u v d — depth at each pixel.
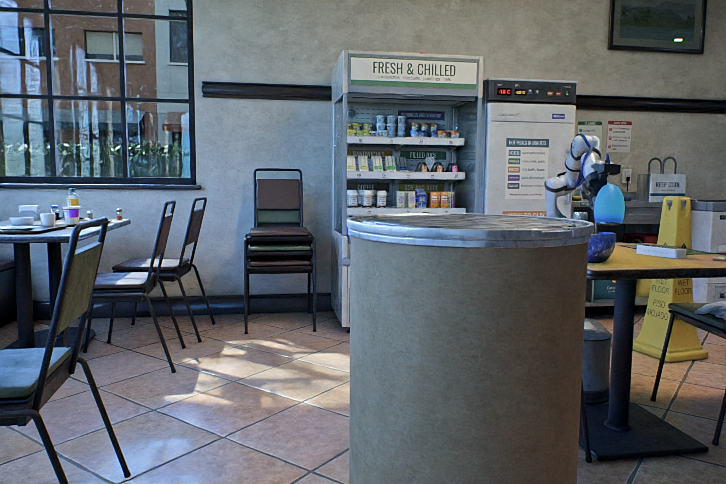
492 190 3.845
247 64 4.181
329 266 4.433
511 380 1.171
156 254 3.008
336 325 4.017
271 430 2.329
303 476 1.974
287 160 4.298
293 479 1.950
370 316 1.276
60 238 2.778
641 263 2.005
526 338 1.169
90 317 3.325
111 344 3.519
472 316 1.154
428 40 4.385
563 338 1.218
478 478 1.186
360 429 1.338
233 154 4.228
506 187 3.859
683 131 4.823
